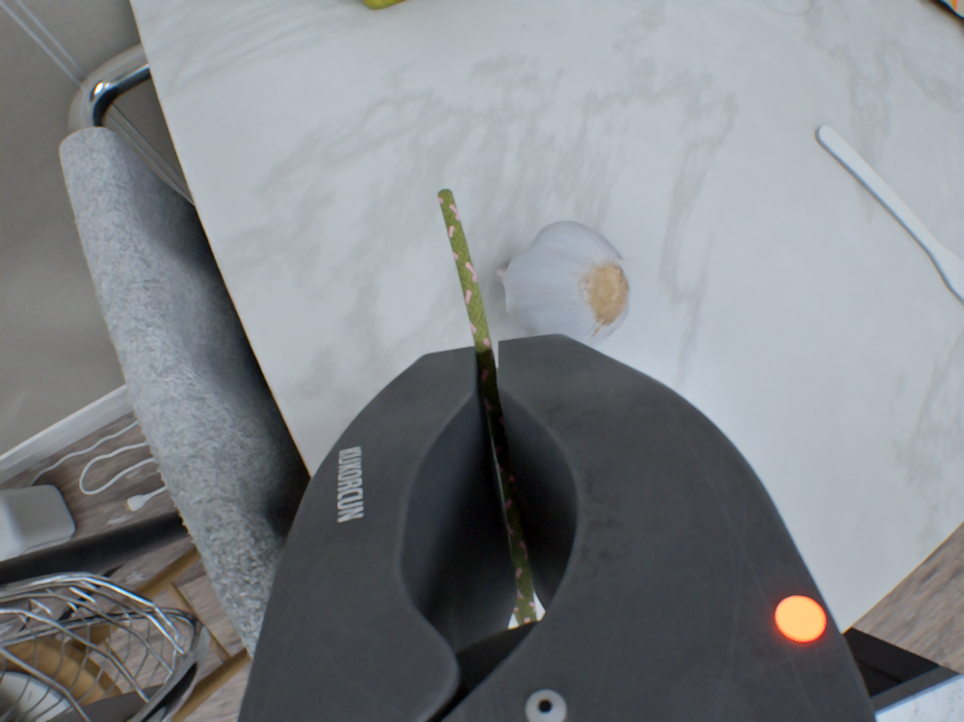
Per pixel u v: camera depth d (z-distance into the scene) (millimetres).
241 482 250
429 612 71
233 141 220
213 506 233
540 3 244
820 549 213
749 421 219
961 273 240
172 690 124
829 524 215
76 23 272
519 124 232
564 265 175
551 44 241
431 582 76
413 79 231
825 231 238
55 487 977
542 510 98
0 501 792
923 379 231
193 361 263
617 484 66
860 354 229
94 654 949
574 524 77
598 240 181
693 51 248
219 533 230
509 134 231
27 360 627
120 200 258
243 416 280
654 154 235
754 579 51
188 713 616
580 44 242
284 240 215
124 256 250
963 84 269
